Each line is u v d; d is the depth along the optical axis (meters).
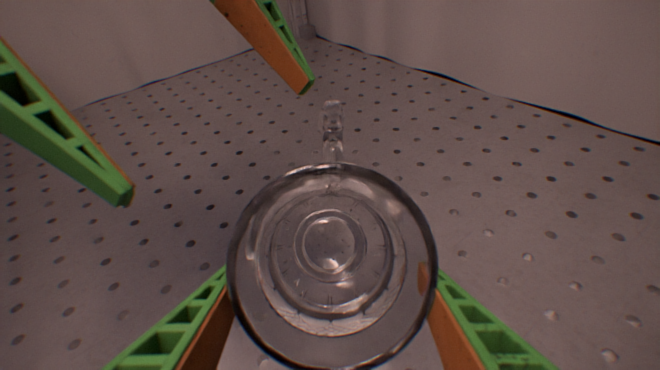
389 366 0.324
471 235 0.431
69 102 0.836
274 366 0.335
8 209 0.571
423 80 0.774
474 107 0.663
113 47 0.841
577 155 0.525
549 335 0.331
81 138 0.096
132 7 0.829
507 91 0.668
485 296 0.367
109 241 0.490
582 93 0.581
